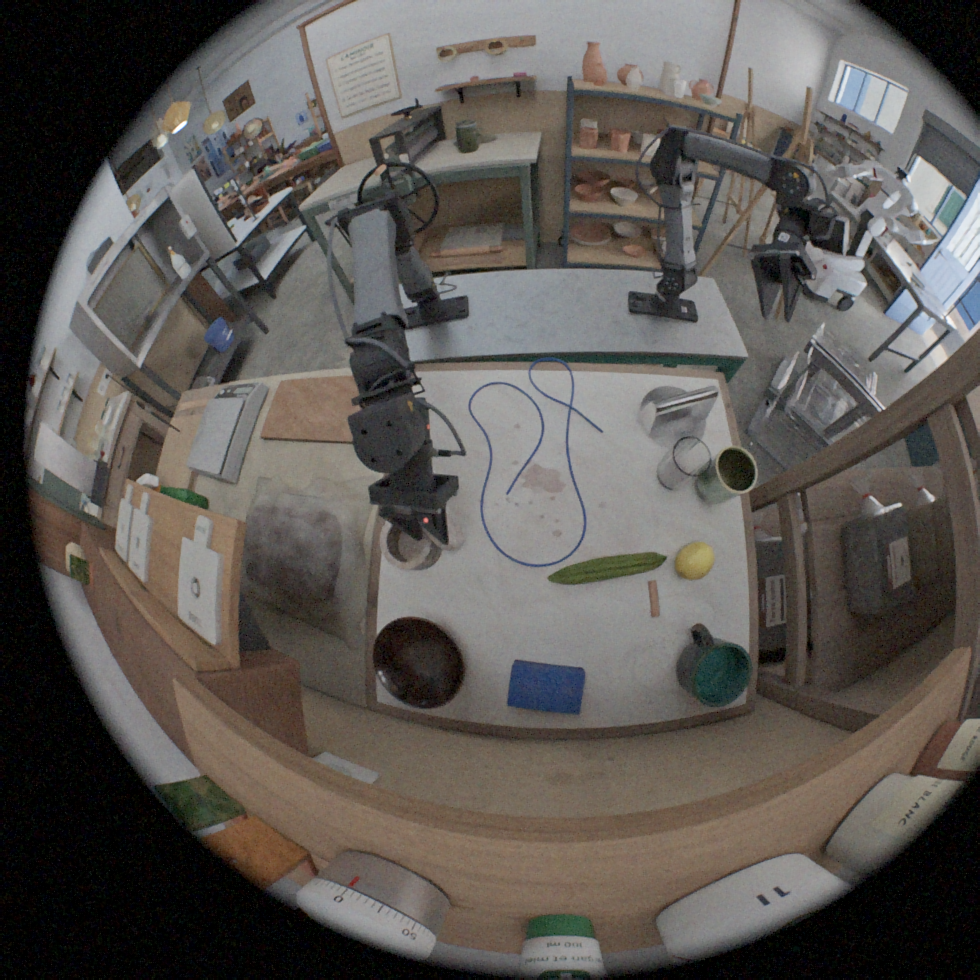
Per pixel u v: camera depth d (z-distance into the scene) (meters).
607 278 0.816
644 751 0.332
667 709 0.402
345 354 1.693
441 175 1.086
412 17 0.476
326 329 1.788
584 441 0.587
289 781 0.057
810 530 0.463
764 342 1.760
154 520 0.185
